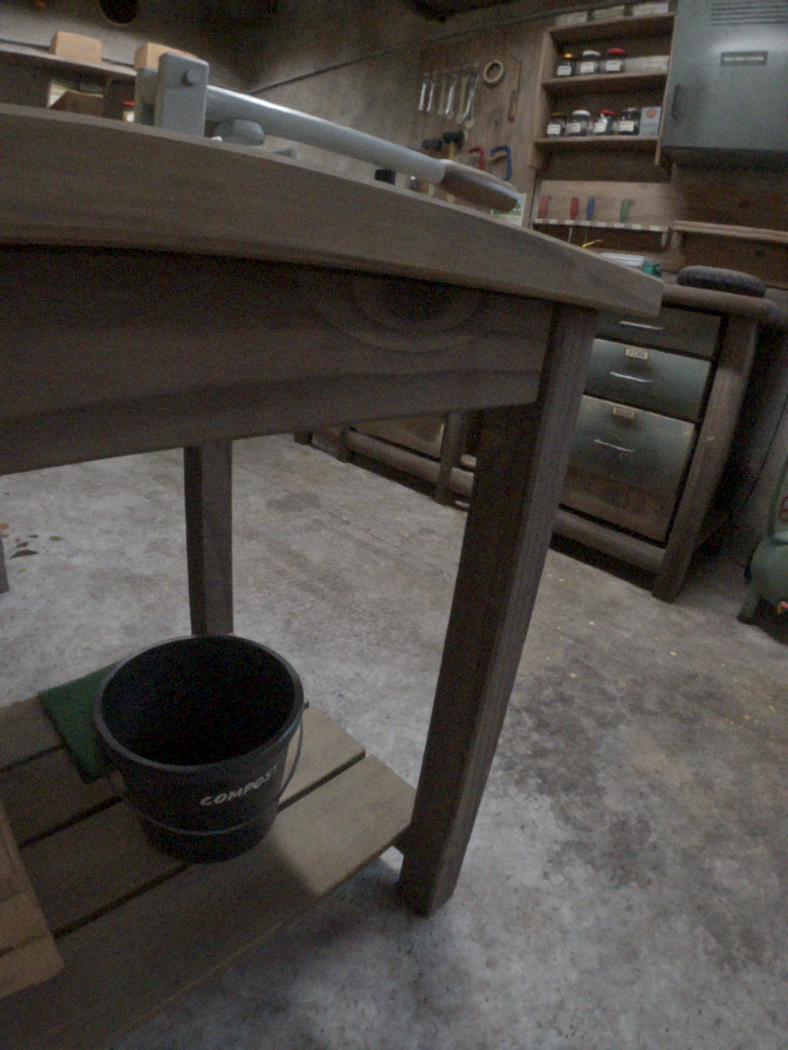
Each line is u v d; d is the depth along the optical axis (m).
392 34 2.530
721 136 1.509
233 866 0.573
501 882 0.736
